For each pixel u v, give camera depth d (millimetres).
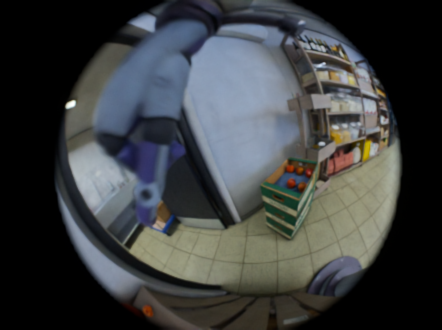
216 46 480
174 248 870
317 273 216
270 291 279
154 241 985
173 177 791
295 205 449
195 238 986
